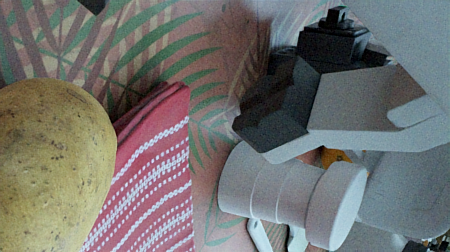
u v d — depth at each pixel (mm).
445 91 91
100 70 290
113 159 225
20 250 184
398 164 445
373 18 85
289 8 457
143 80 324
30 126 194
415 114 106
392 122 110
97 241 323
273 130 126
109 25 283
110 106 307
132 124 297
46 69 258
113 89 304
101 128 214
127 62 306
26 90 206
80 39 269
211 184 453
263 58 450
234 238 541
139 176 335
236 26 394
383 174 454
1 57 234
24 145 189
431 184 445
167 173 356
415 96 103
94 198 210
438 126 107
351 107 120
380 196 465
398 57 90
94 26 274
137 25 302
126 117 314
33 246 186
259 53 440
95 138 209
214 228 490
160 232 383
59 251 197
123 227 342
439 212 447
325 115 122
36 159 189
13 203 180
